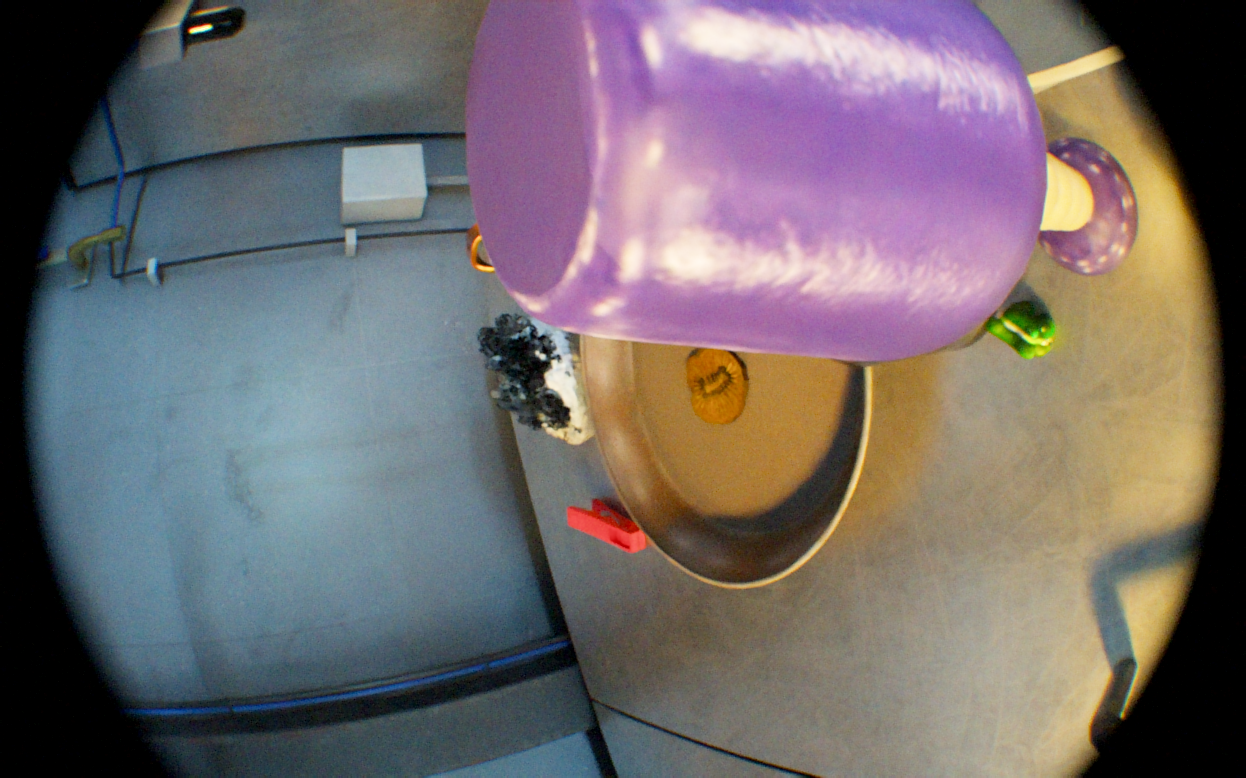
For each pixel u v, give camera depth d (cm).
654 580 35.9
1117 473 10.9
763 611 26.6
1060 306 12.4
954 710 16.1
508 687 48.9
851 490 17.6
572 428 38.1
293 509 53.4
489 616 59.8
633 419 33.7
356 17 48.4
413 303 68.2
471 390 68.2
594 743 59.1
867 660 20.5
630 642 40.4
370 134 70.3
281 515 52.5
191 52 39.0
